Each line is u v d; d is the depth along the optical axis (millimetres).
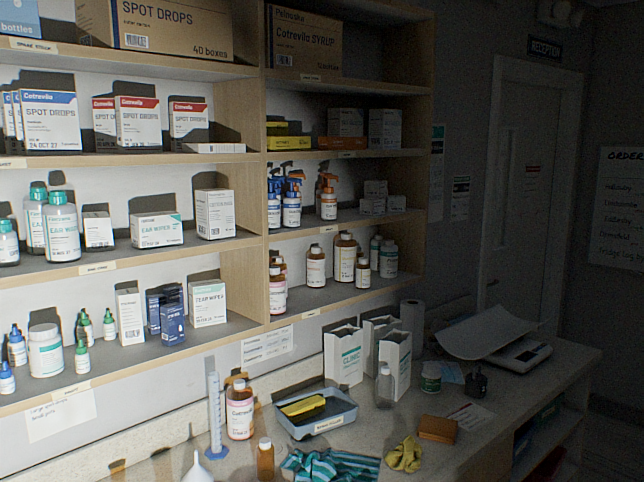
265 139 1234
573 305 3374
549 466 2184
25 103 919
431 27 1636
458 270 2389
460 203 2311
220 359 1508
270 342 1634
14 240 967
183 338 1213
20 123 971
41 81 1071
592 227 3207
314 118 1613
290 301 1511
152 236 1117
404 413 1585
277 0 1409
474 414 1581
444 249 2276
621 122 3026
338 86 1413
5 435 1133
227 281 1428
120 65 1021
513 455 1766
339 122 1599
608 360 3262
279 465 1333
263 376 1613
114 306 1251
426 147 1711
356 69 1711
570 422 2073
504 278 2904
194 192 1357
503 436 1505
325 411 1591
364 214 1633
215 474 1298
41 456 1193
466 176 2311
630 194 3028
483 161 2398
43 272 934
